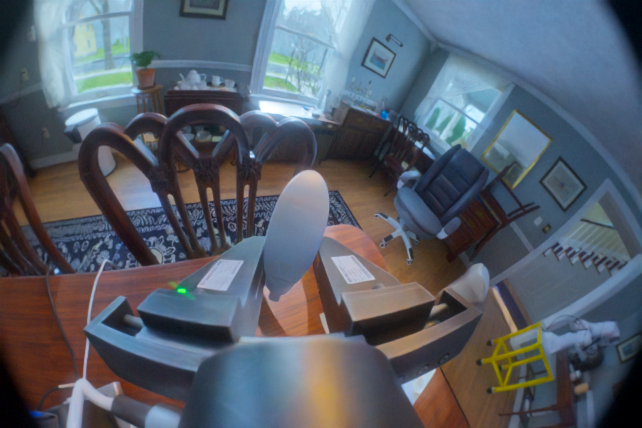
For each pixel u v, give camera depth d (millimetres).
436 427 166
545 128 849
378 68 1869
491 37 782
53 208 464
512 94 1092
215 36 992
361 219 1769
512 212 1277
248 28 1066
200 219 1124
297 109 1690
